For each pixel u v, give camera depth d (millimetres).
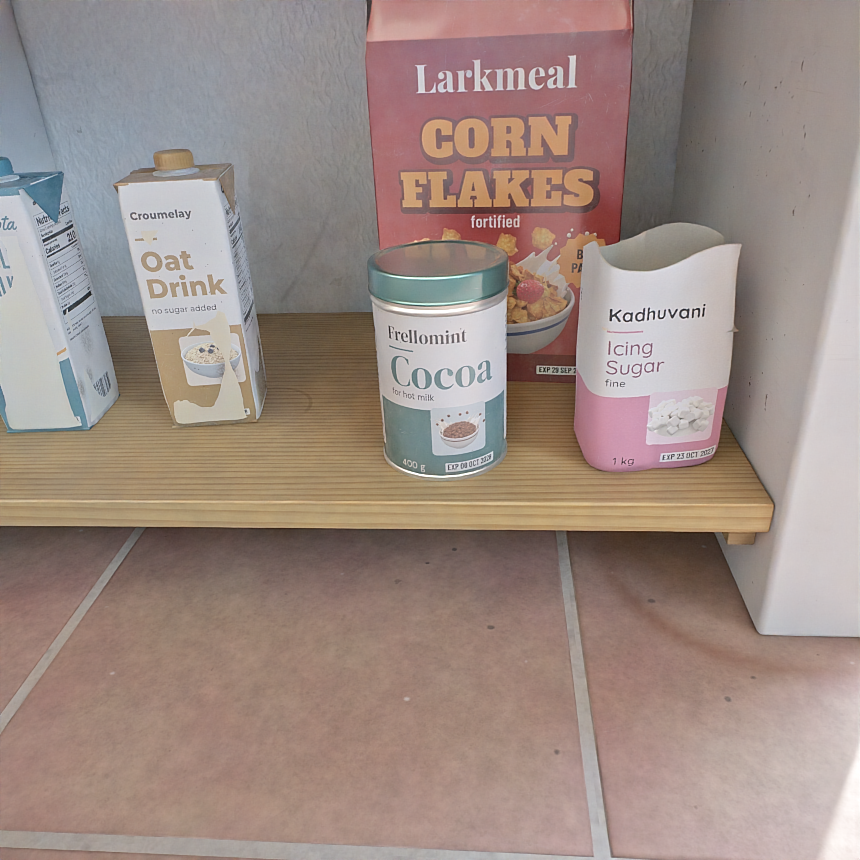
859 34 359
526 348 625
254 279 820
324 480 513
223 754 439
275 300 830
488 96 540
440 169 570
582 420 509
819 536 461
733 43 550
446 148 562
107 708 474
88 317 596
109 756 442
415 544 610
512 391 625
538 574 570
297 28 702
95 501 504
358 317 807
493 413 499
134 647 520
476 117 548
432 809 402
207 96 736
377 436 566
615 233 569
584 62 520
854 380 412
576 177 555
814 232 410
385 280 453
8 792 424
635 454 494
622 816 394
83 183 786
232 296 546
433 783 416
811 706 451
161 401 639
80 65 732
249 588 571
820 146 402
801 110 427
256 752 439
